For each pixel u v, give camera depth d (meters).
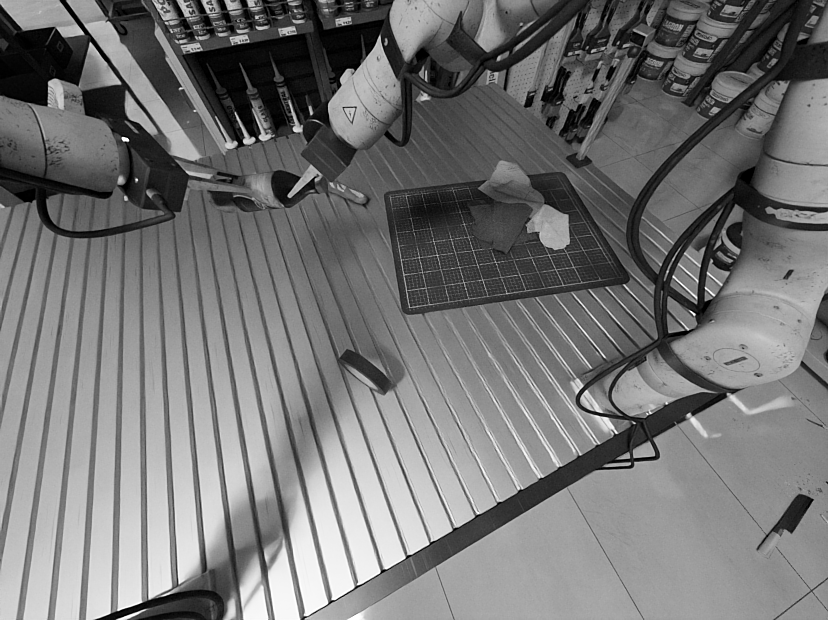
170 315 0.739
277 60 1.455
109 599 0.483
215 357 0.685
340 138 0.412
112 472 0.572
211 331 0.717
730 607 1.045
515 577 1.089
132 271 0.807
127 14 3.623
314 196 0.947
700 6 2.436
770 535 1.132
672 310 0.734
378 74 0.340
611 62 1.916
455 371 0.676
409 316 0.732
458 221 0.884
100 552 0.513
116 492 0.559
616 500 1.201
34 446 0.596
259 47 1.391
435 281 0.779
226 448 0.591
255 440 0.598
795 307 0.341
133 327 0.724
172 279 0.793
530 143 1.072
